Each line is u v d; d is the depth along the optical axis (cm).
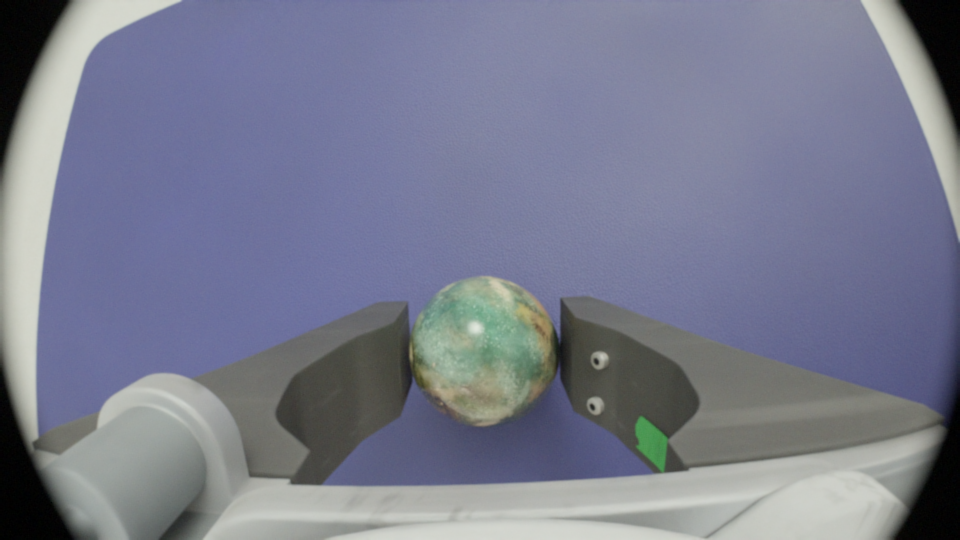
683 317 14.4
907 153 14.3
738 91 15.9
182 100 20.3
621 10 17.5
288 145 18.5
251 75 19.8
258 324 16.8
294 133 18.6
